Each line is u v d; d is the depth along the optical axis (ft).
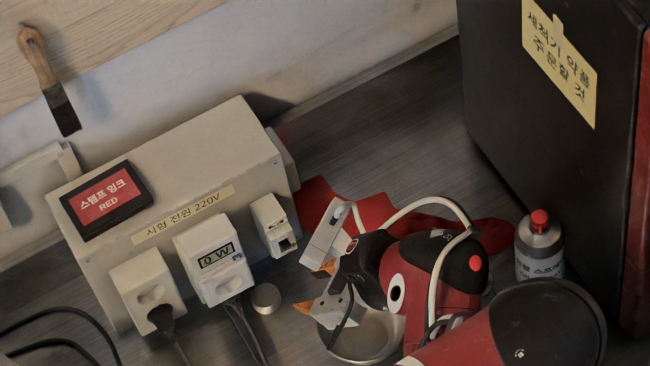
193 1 5.648
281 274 6.437
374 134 6.812
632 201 5.145
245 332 6.290
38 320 6.478
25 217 6.192
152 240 5.969
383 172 6.678
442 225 6.387
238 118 6.108
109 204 5.872
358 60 6.558
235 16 5.926
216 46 6.004
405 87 6.769
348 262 5.476
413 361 3.766
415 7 6.479
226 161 5.986
